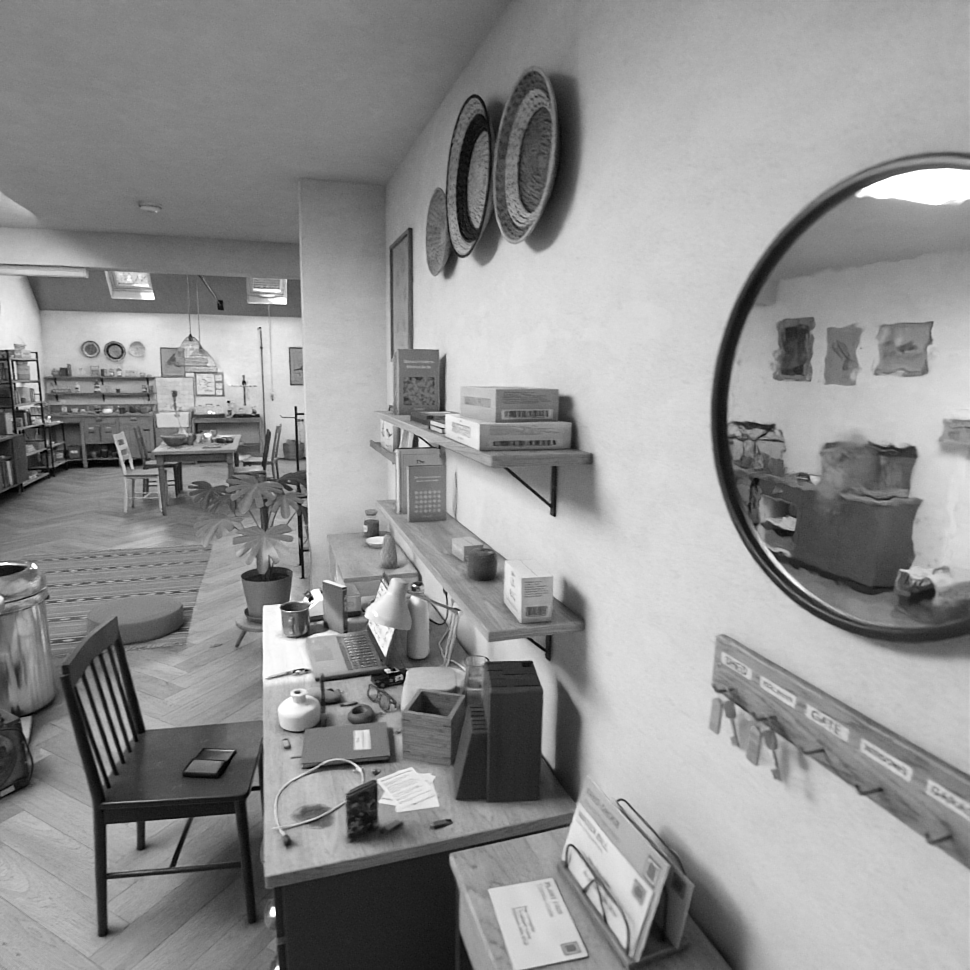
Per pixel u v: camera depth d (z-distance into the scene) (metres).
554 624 1.362
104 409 10.815
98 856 1.844
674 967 0.938
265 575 3.831
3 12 1.665
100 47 1.866
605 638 1.307
